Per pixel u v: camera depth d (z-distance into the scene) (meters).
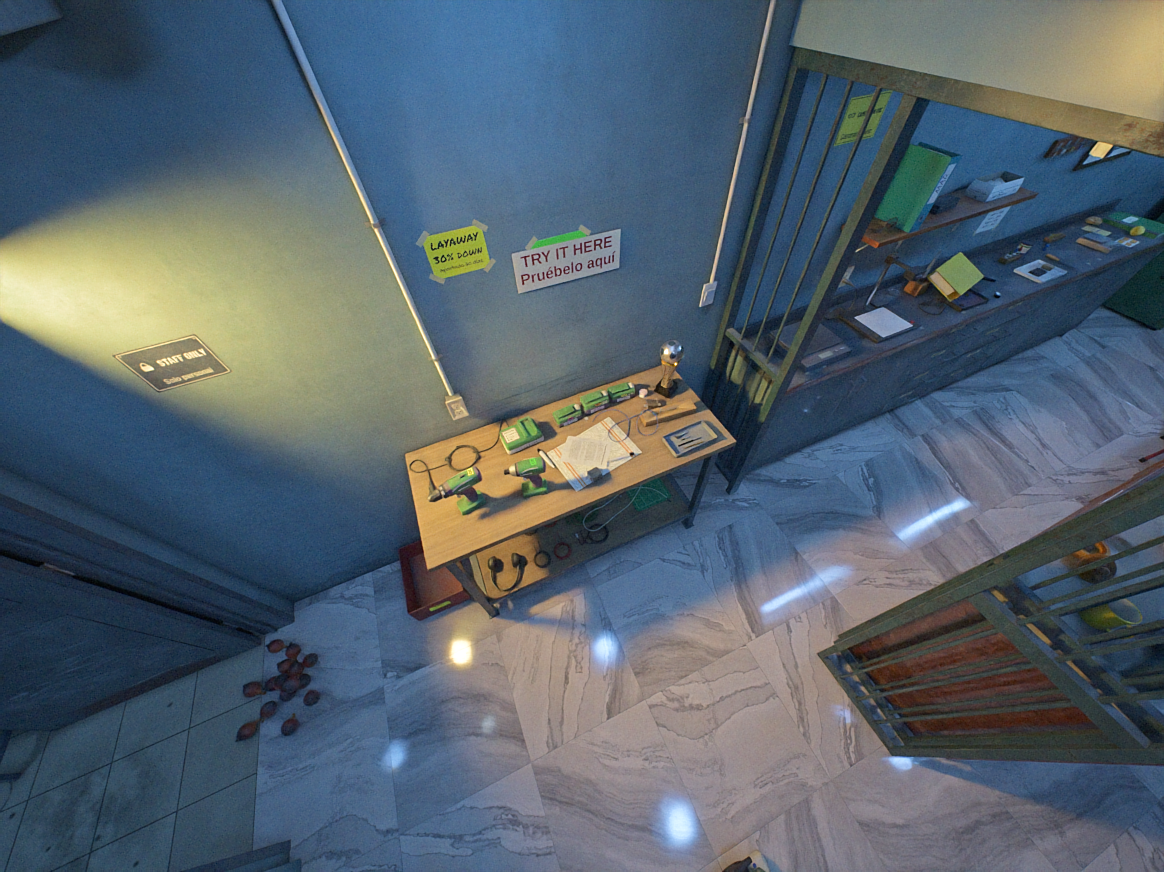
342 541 2.110
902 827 1.656
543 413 1.953
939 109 1.678
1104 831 1.624
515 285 1.466
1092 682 1.053
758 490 2.657
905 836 1.640
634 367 2.066
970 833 1.637
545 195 1.284
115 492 1.408
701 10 1.103
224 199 0.985
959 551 2.350
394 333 1.409
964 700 1.455
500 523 1.599
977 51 0.886
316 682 2.074
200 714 2.008
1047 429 2.861
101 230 0.936
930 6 0.930
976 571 1.309
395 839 1.699
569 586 2.322
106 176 0.880
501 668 2.078
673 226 1.559
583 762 1.830
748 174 1.530
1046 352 3.344
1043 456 2.724
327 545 2.084
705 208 1.560
